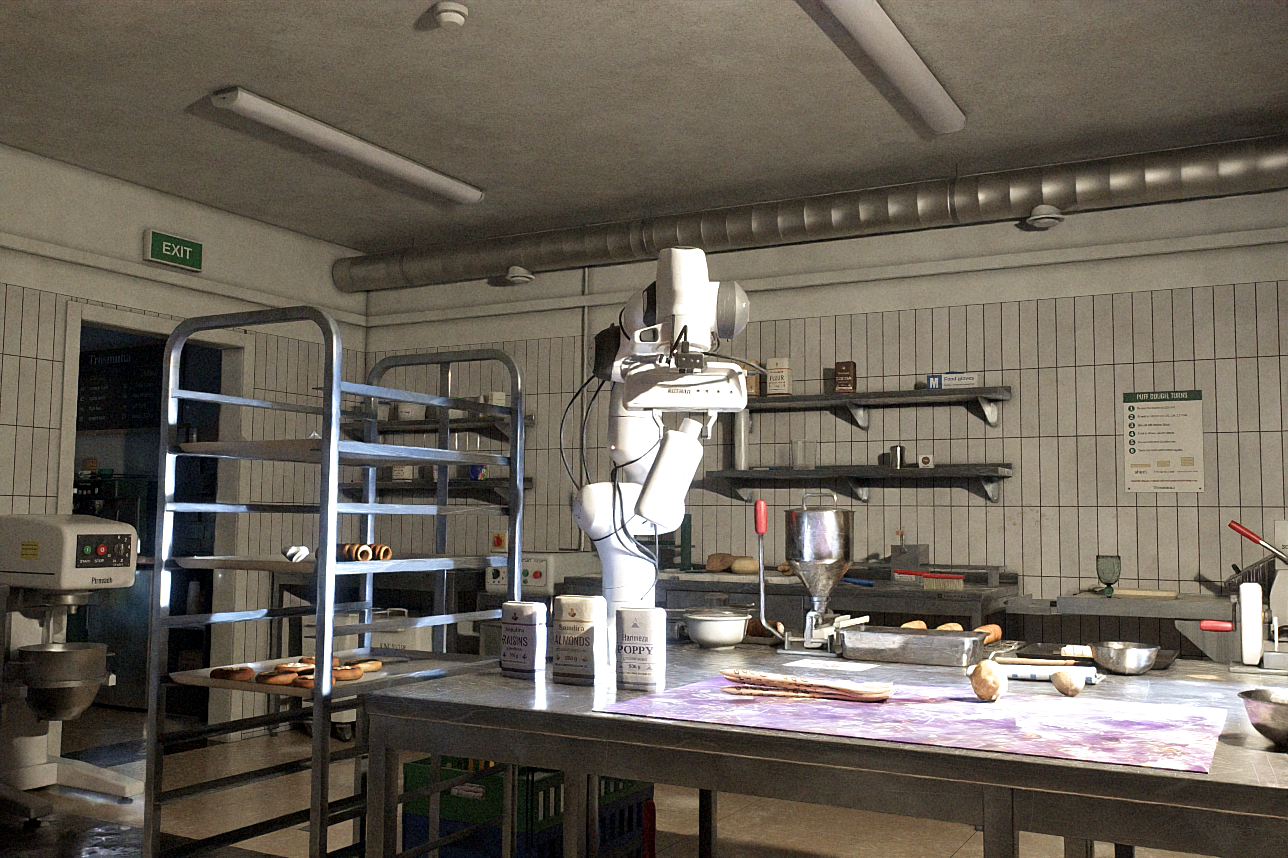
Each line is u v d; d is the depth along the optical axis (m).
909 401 5.268
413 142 4.943
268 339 6.314
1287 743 1.621
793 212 5.398
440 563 2.446
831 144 4.913
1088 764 1.504
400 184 5.565
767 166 5.225
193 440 7.423
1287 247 4.684
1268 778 1.431
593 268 6.257
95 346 8.142
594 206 5.919
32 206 5.134
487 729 1.951
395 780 2.071
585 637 2.183
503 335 6.510
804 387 5.629
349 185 5.591
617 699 2.011
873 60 3.869
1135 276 4.950
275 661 2.570
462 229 6.416
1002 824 1.545
